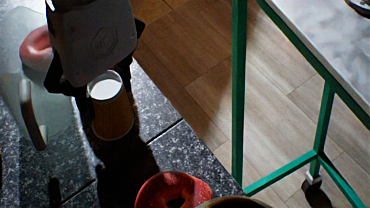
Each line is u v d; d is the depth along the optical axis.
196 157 0.625
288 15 0.790
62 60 0.545
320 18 0.778
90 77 0.571
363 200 1.596
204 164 0.617
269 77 1.972
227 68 2.025
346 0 0.792
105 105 0.617
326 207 1.593
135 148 0.642
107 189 0.606
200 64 2.054
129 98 0.699
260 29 2.155
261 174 1.693
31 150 0.657
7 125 0.688
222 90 1.951
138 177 0.613
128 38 0.583
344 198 1.607
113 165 0.628
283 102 1.884
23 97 0.557
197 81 1.994
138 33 0.624
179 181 0.578
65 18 0.505
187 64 2.061
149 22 2.253
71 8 0.503
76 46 0.532
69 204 0.599
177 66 2.059
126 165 0.626
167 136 0.650
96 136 0.661
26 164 0.643
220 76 2.000
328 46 0.738
